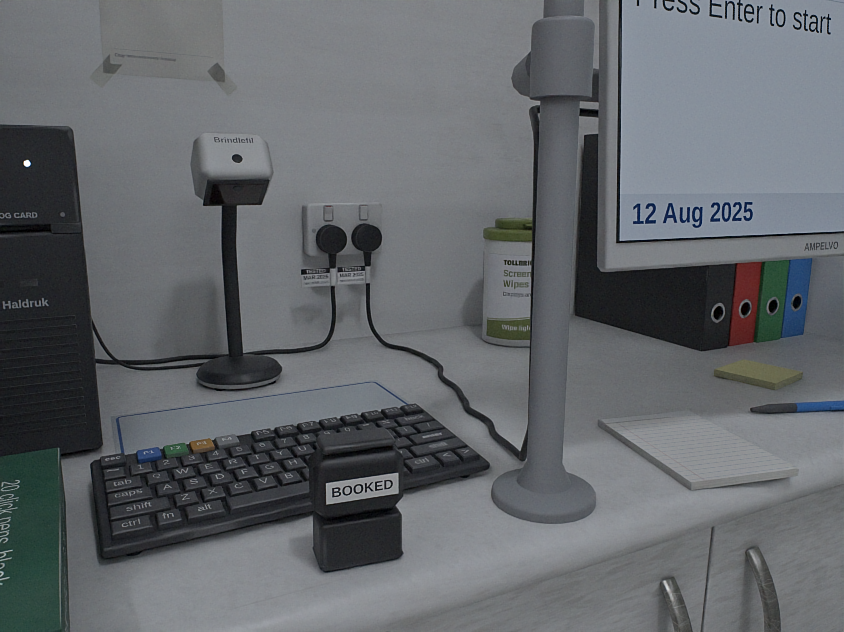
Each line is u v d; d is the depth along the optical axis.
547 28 0.438
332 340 1.026
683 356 0.938
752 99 0.556
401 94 1.006
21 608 0.313
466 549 0.449
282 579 0.414
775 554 0.610
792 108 0.577
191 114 0.881
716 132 0.544
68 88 0.813
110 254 0.868
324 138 0.966
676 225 0.537
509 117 1.096
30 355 0.558
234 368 0.792
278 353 0.946
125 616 0.378
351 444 0.412
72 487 0.536
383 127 1.003
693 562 0.558
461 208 1.087
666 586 0.538
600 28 0.499
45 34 0.793
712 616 0.584
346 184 0.993
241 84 0.902
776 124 0.571
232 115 0.904
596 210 1.139
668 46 0.514
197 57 0.870
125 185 0.861
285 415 0.700
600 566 0.508
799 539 0.623
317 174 0.971
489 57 1.060
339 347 0.984
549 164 0.460
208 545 0.452
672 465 0.564
